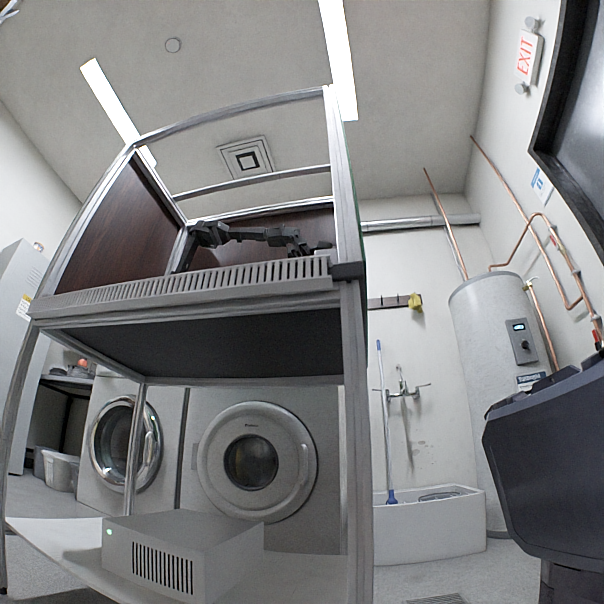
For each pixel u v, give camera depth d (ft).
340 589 1.393
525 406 1.207
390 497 4.442
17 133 5.513
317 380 3.131
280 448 3.370
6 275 4.823
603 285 3.183
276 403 3.833
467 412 5.638
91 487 3.479
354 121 7.033
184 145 7.499
